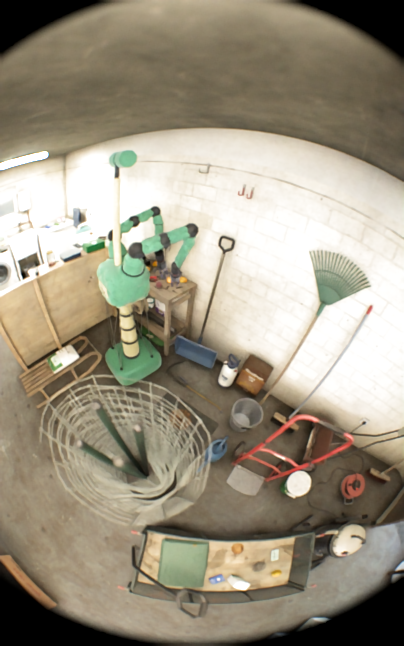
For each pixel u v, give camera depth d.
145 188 1.919
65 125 0.773
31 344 1.815
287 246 1.361
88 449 0.535
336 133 0.539
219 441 1.505
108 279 1.350
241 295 1.824
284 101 0.426
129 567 0.649
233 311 1.965
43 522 0.726
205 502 1.234
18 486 0.880
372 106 0.191
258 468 1.497
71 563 0.503
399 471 1.183
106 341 2.392
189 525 1.057
